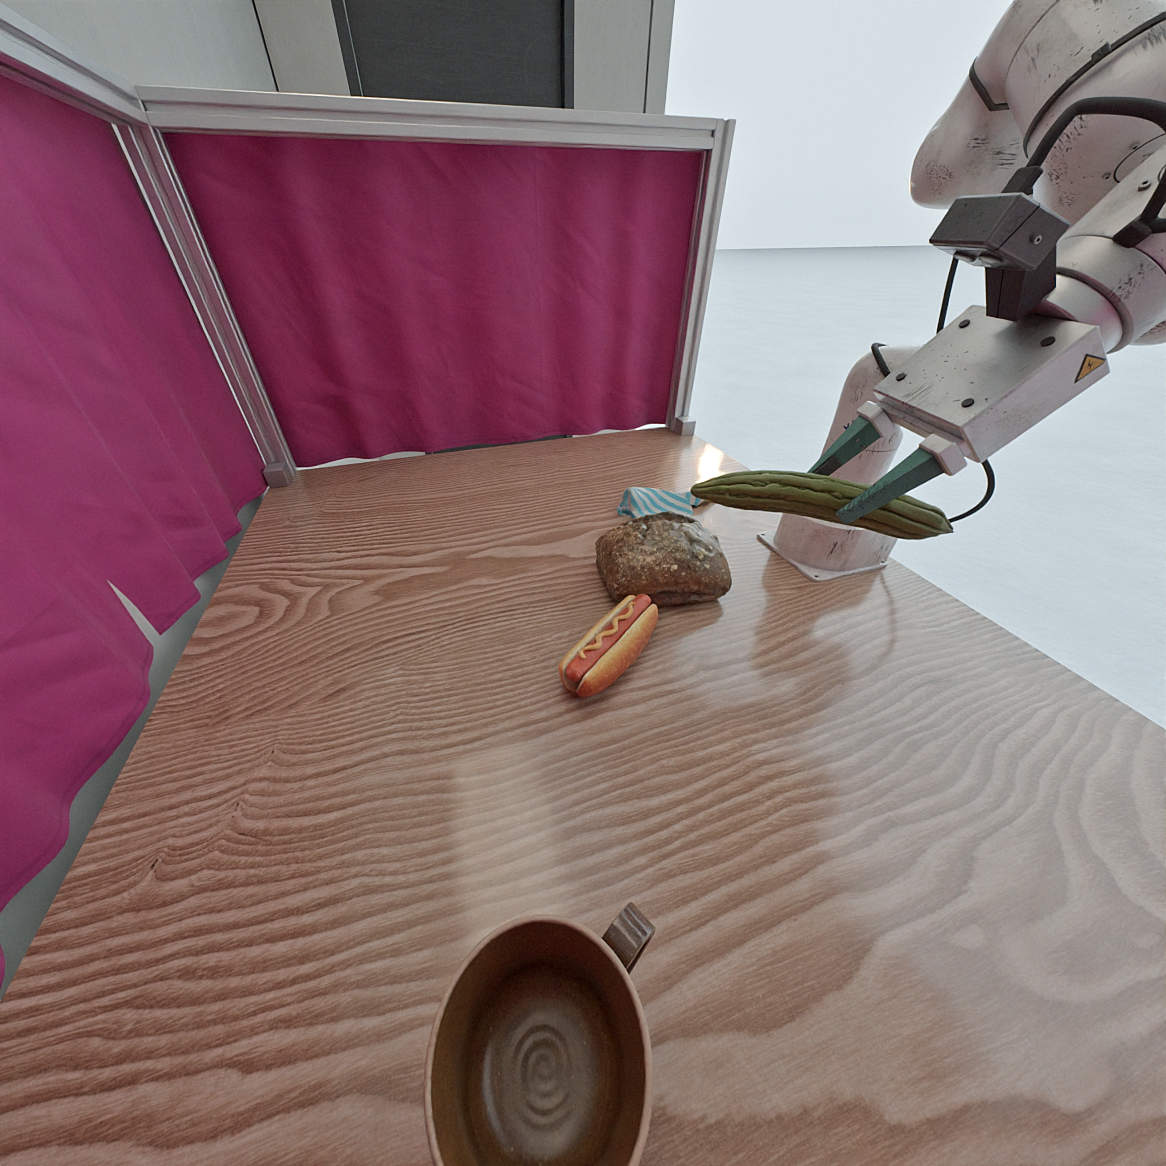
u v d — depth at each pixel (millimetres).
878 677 471
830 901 312
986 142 379
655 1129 232
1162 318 256
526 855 337
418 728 428
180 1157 227
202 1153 228
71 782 376
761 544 680
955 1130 231
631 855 337
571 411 1046
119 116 543
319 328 817
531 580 614
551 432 1077
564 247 858
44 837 334
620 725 428
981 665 482
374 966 286
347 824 357
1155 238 237
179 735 425
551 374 999
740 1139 229
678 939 296
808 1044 256
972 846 339
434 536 710
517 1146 202
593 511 770
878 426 346
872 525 341
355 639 526
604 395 1054
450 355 915
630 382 1034
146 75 755
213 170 665
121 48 692
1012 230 232
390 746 413
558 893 317
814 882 321
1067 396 272
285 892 320
